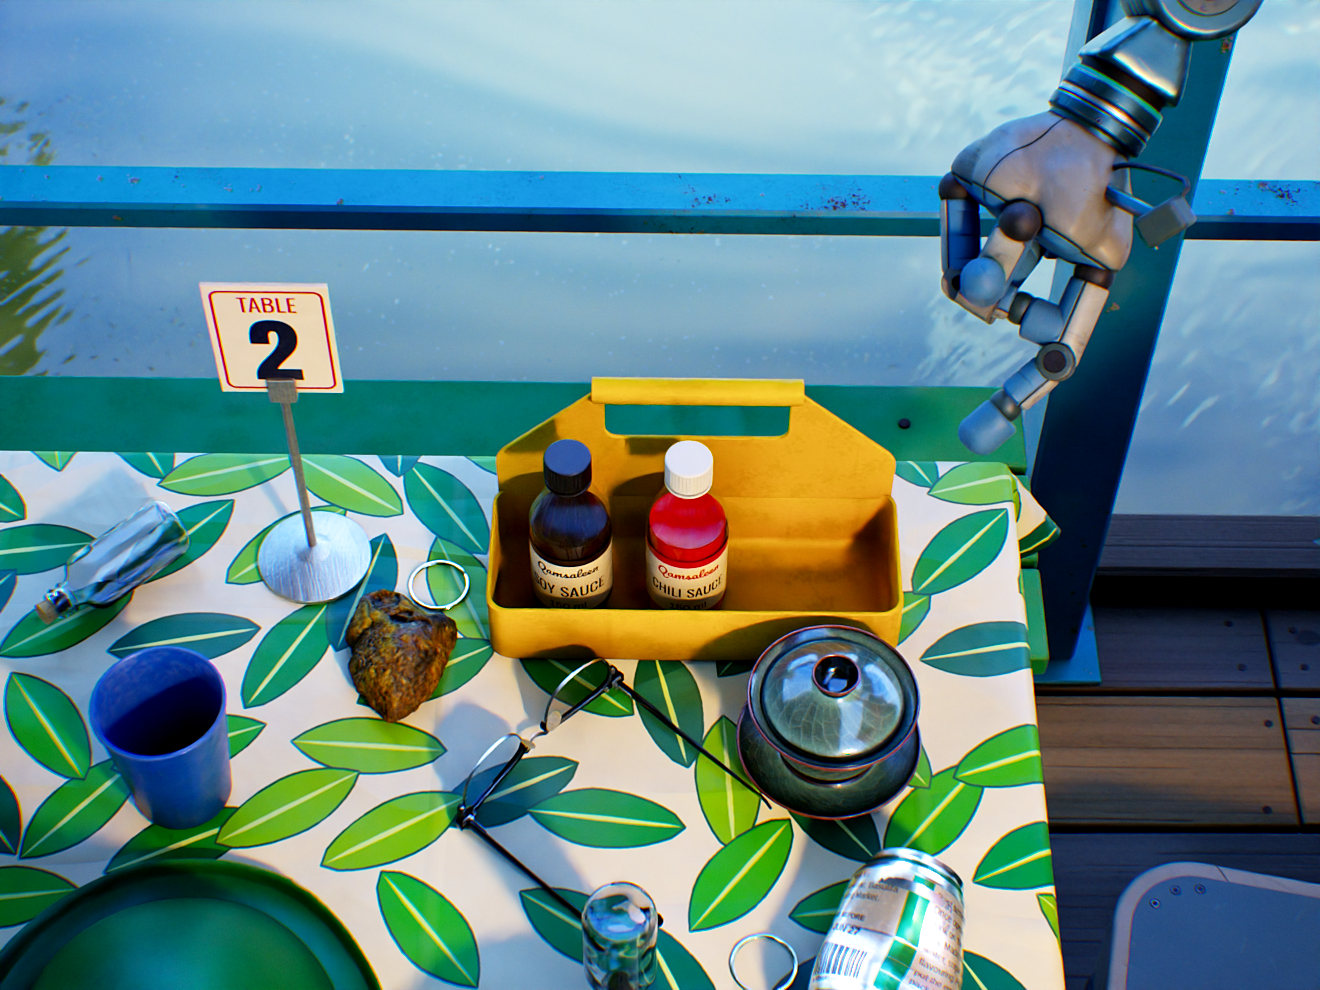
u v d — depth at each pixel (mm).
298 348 1321
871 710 1333
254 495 1514
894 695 1345
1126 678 2317
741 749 1381
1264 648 2341
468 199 1968
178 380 1967
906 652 1444
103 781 1383
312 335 1312
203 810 1350
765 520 1472
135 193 1969
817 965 1266
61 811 1370
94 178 1979
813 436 1404
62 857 1351
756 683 1356
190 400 1953
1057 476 2088
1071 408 2013
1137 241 1849
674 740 1403
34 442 1924
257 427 1936
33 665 1432
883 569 1475
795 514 1466
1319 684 2316
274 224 1977
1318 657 2336
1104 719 2288
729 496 1452
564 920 1329
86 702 1416
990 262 1273
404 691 1395
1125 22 1306
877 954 1267
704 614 1393
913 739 1387
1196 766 2256
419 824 1366
